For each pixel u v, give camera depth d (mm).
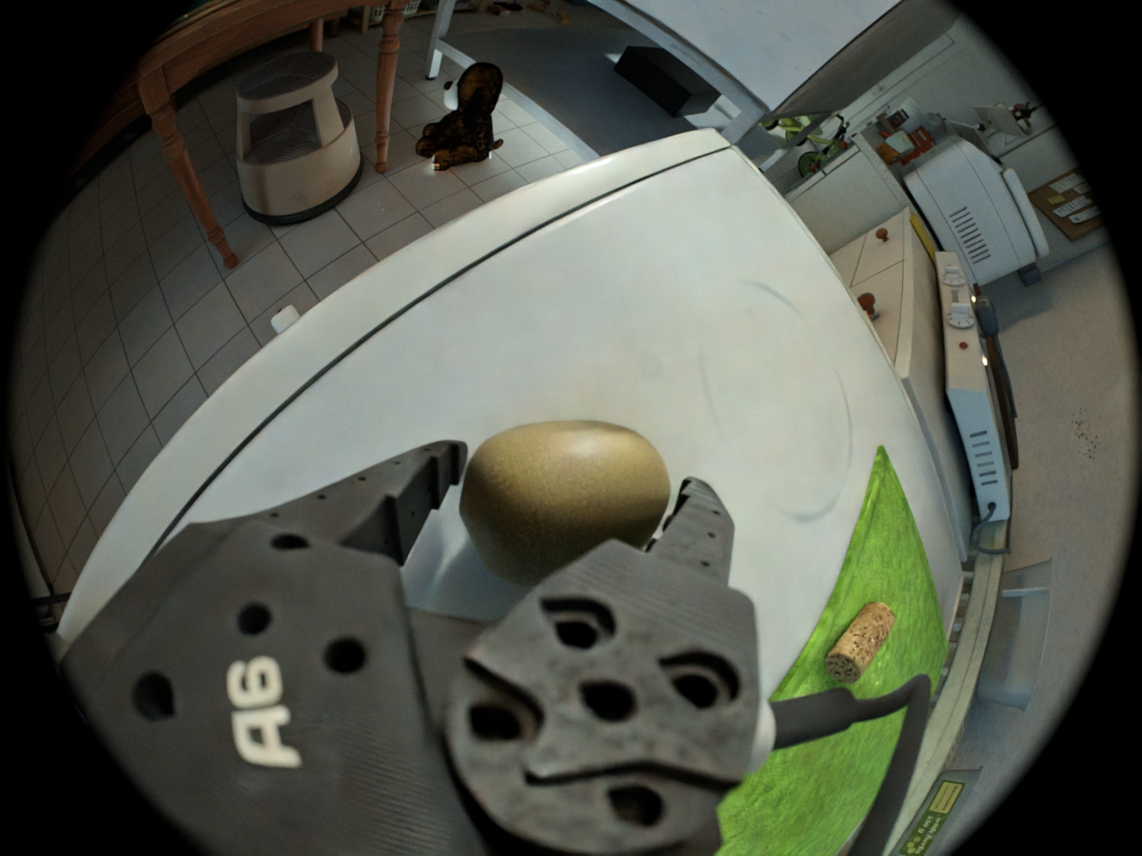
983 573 259
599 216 151
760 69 541
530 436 80
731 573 139
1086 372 237
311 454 94
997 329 298
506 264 129
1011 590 199
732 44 526
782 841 118
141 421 585
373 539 58
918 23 303
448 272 122
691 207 177
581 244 144
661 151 184
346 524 51
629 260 151
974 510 334
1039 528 252
